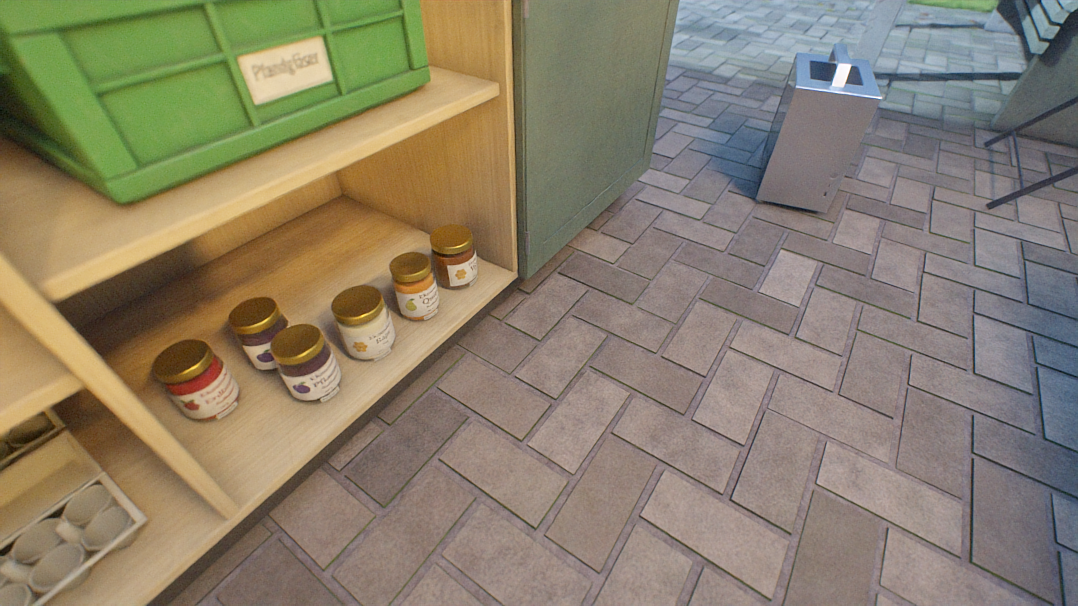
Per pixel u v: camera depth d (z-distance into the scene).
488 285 0.904
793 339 0.981
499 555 0.664
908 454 0.789
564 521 0.699
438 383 0.885
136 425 0.439
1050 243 1.245
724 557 0.665
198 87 0.442
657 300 1.061
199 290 0.882
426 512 0.706
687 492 0.733
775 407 0.855
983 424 0.832
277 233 1.020
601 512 0.710
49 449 0.611
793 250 1.205
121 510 0.553
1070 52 1.577
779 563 0.660
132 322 0.819
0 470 0.597
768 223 1.302
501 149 0.770
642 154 1.213
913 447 0.799
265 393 0.714
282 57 0.491
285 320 0.752
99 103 0.381
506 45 0.659
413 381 0.877
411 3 0.590
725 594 0.631
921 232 1.276
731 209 1.346
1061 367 0.931
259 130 0.493
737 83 2.140
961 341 0.980
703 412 0.842
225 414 0.677
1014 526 0.702
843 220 1.316
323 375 0.673
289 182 0.487
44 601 0.481
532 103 0.721
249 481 0.612
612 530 0.691
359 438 0.795
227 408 0.681
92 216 0.423
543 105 0.748
